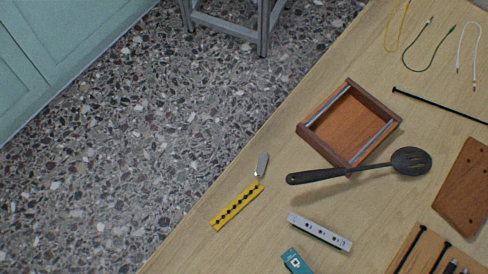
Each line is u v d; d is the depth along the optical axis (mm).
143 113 1992
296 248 888
